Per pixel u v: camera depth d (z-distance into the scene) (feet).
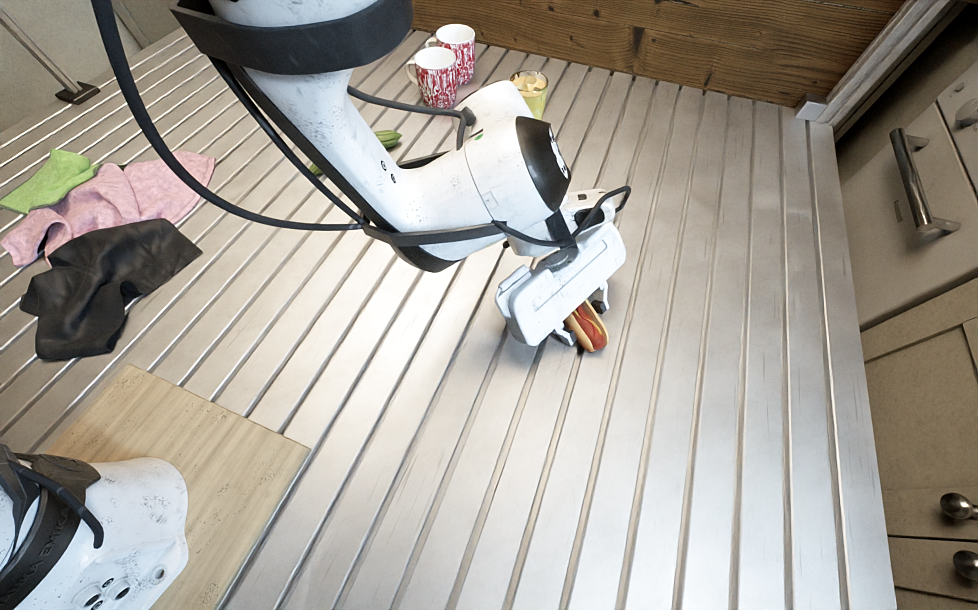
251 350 1.688
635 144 2.423
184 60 2.923
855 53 2.289
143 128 0.581
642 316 1.769
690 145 2.421
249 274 1.881
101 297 1.740
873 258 2.613
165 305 1.786
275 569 1.261
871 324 2.510
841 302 1.814
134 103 0.553
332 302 1.800
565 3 2.638
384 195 0.949
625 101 2.737
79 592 1.015
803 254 1.965
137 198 2.086
